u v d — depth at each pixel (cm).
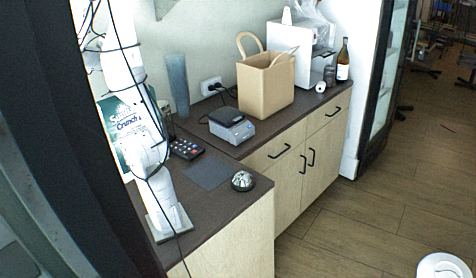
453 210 208.3
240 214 97.2
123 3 56.3
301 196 185.7
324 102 161.9
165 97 139.0
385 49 174.2
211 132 130.1
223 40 155.1
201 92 155.8
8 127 24.2
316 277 164.6
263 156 133.5
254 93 136.2
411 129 305.1
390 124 253.3
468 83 410.0
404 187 230.8
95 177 40.5
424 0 446.5
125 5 56.6
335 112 170.7
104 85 111.3
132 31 59.0
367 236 190.5
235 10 153.3
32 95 25.5
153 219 80.5
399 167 252.2
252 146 123.9
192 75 147.5
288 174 159.6
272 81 136.6
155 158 69.9
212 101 156.4
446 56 532.4
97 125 38.3
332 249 181.9
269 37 168.1
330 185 232.6
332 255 178.0
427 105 353.3
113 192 44.0
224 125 121.3
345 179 238.7
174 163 112.7
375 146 235.8
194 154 114.5
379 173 245.3
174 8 124.2
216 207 94.9
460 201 216.0
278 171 149.6
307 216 205.4
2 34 20.8
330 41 172.4
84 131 36.9
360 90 194.7
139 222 50.5
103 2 97.7
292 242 186.2
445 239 185.7
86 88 35.2
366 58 181.9
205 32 143.6
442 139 290.3
